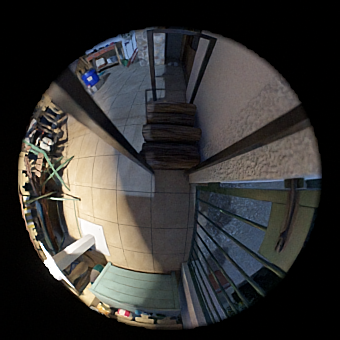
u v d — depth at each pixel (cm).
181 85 83.5
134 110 76.5
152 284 45.7
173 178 74.3
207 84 28.8
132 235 68.8
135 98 77.9
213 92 26.4
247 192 19.4
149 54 12.5
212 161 27.0
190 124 48.7
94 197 68.6
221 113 25.6
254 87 7.2
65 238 56.9
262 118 9.1
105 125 9.1
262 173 11.9
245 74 6.7
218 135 28.9
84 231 62.8
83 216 65.6
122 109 76.0
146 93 79.2
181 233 71.7
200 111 46.0
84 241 47.5
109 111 75.0
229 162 23.8
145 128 38.0
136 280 47.4
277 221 7.9
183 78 85.9
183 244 71.0
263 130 7.6
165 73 85.2
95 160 70.9
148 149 44.0
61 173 65.3
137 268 65.3
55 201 60.6
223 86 18.3
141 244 68.6
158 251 69.1
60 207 61.5
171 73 85.9
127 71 83.1
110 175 71.2
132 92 78.4
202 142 48.1
